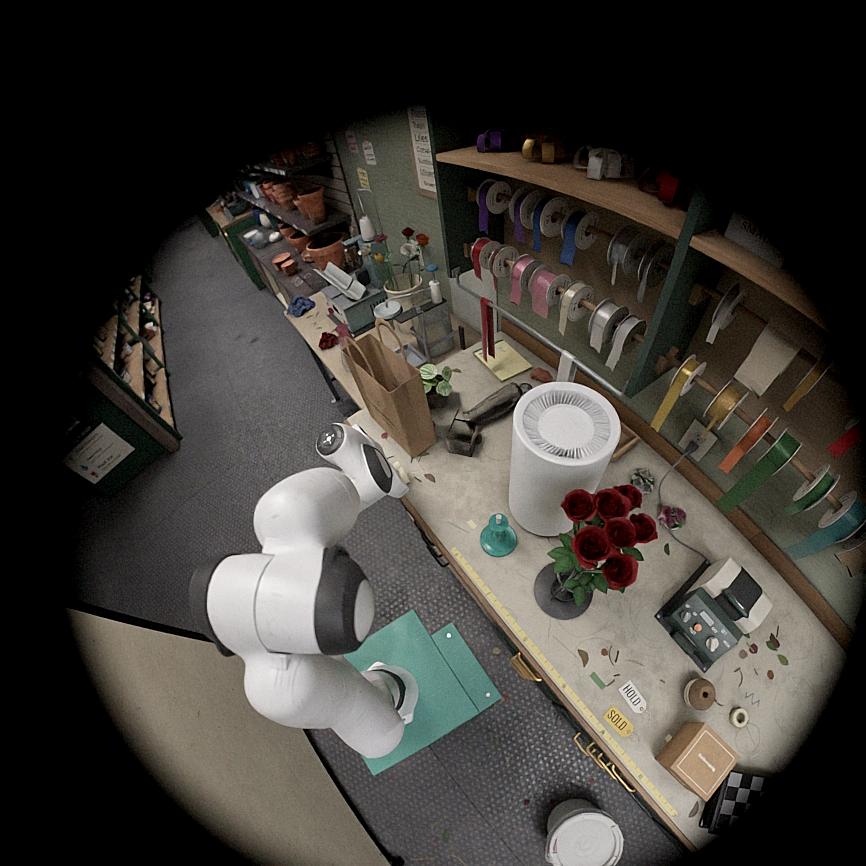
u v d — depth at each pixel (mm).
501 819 1337
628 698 775
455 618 1779
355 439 689
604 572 508
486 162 596
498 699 1579
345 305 1475
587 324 992
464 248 945
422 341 1384
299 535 373
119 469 2286
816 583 751
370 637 963
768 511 804
